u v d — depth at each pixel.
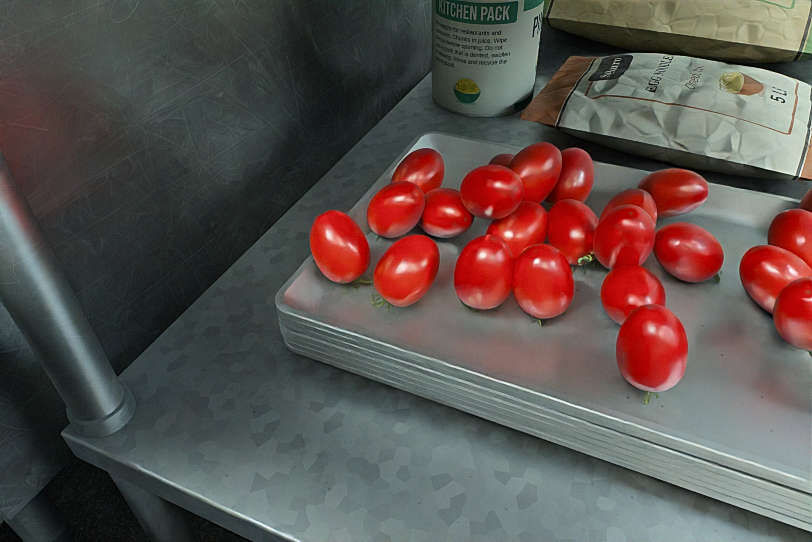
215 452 0.478
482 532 0.424
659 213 0.602
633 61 0.830
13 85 0.448
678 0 0.964
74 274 0.539
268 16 0.692
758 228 0.604
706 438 0.425
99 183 0.539
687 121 0.724
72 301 0.429
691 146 0.724
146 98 0.563
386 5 0.944
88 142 0.518
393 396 0.514
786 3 0.930
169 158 0.608
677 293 0.536
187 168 0.635
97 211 0.545
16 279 0.389
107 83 0.521
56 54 0.472
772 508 0.401
